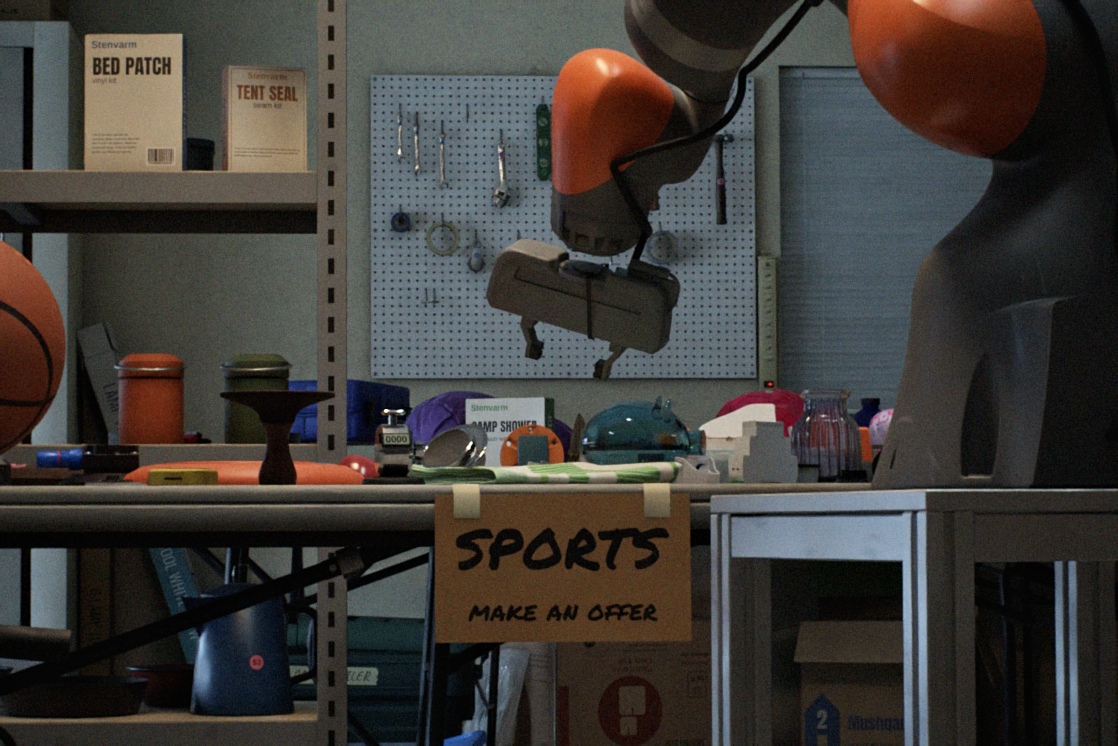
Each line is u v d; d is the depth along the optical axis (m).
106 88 3.786
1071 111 2.320
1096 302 2.239
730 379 8.708
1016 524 2.133
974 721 2.110
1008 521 2.131
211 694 3.759
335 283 3.716
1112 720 2.564
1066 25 2.301
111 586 8.392
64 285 8.079
